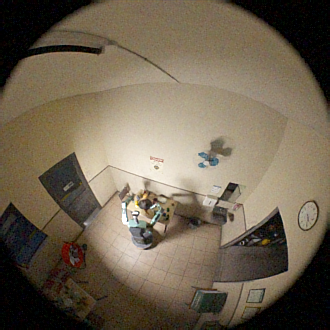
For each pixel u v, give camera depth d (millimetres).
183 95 1302
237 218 1887
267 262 1084
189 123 1510
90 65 362
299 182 490
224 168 1669
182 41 222
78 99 1398
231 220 2132
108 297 805
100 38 135
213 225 2665
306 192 334
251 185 1586
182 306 779
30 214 716
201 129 1489
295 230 314
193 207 2531
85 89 1069
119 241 2190
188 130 1578
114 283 1197
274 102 535
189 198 2398
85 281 926
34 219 784
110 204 3148
